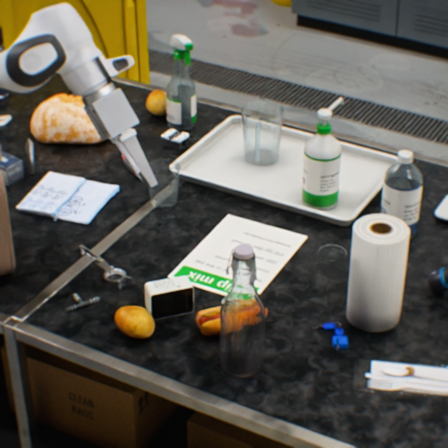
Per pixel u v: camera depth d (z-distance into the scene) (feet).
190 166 9.578
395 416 6.941
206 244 8.586
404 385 7.149
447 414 6.948
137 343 7.569
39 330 7.683
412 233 8.610
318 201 8.918
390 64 17.771
